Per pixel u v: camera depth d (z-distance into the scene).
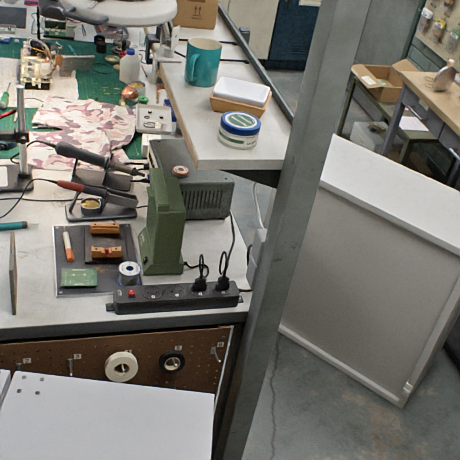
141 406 1.234
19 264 1.508
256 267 1.401
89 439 1.159
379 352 2.403
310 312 2.532
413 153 3.610
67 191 1.773
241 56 1.645
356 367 2.507
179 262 1.537
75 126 2.045
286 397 2.393
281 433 2.261
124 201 1.697
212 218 1.776
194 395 1.274
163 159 1.741
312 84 1.093
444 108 2.630
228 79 1.400
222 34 1.752
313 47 1.084
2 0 2.870
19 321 1.366
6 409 1.183
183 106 1.366
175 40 1.523
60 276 1.485
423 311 2.205
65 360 1.445
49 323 1.375
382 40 4.318
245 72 1.565
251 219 3.284
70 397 1.226
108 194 1.666
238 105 1.338
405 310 2.249
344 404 2.409
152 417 1.218
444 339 2.530
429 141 3.265
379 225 2.166
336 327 2.482
